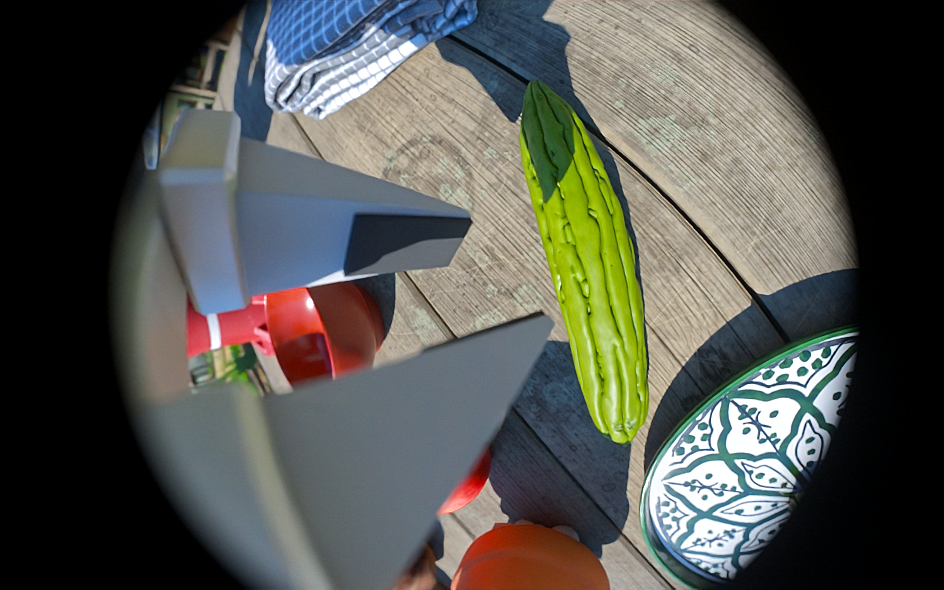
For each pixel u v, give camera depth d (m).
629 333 0.100
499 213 0.155
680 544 0.121
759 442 0.096
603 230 0.098
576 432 0.156
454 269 0.178
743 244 0.097
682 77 0.094
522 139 0.115
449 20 0.130
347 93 0.182
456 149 0.160
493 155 0.149
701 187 0.102
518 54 0.129
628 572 0.152
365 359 0.184
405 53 0.143
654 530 0.127
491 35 0.133
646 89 0.103
